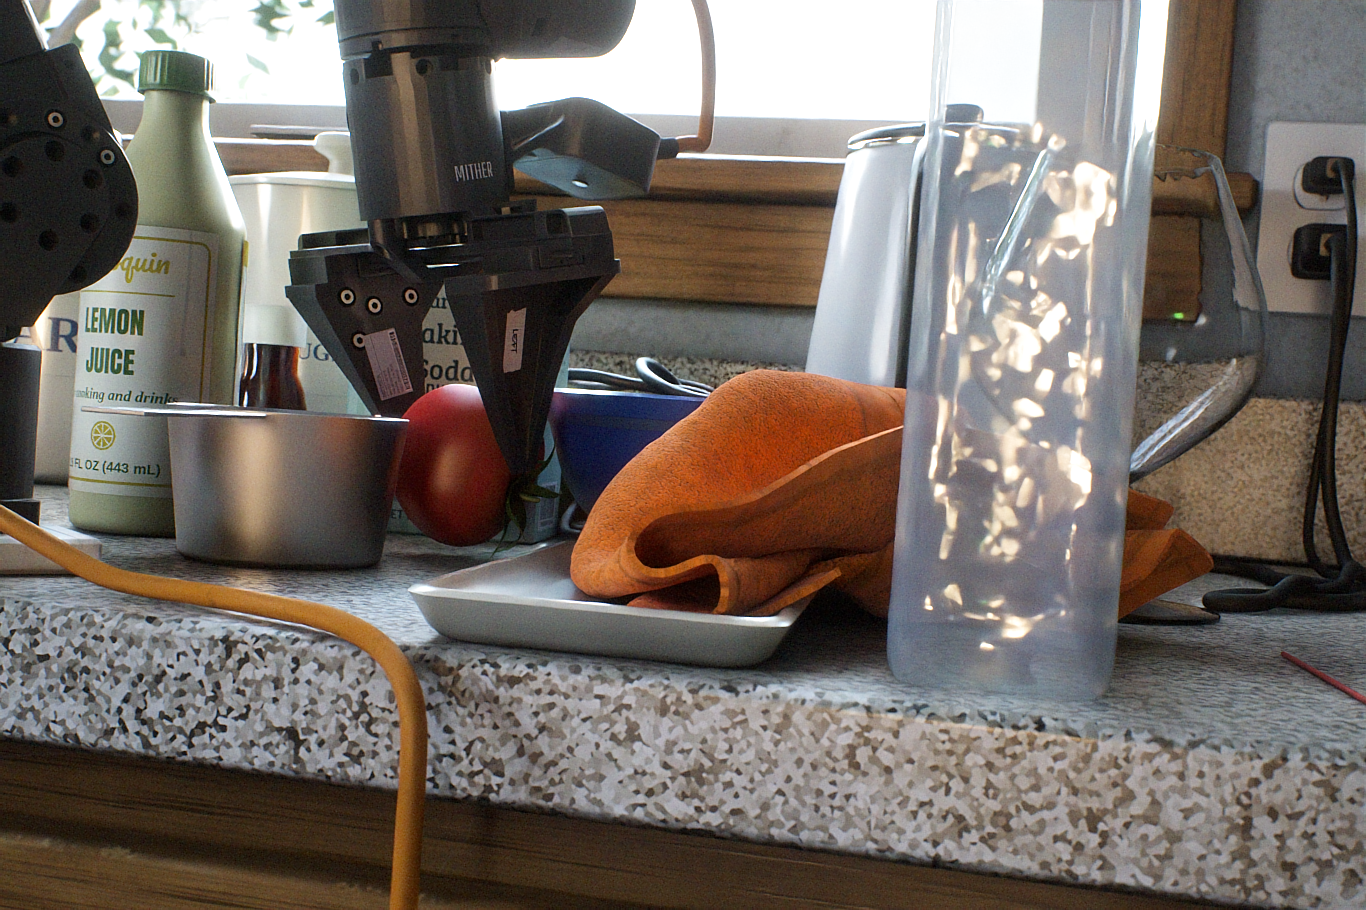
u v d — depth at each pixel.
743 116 1.057
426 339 0.699
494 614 0.395
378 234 0.580
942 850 0.359
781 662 0.410
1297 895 0.341
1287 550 0.917
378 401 0.631
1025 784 0.355
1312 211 0.925
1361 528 0.907
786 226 0.989
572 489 0.625
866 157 0.817
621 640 0.392
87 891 0.423
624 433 0.583
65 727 0.413
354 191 0.801
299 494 0.531
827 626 0.490
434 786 0.388
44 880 0.426
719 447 0.528
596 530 0.487
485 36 0.582
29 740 0.418
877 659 0.428
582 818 0.383
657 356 1.007
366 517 0.549
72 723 0.412
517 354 0.576
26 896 0.427
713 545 0.430
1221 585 0.750
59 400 0.841
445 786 0.388
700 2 0.643
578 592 0.481
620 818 0.379
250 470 0.527
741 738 0.370
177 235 0.604
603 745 0.378
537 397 0.583
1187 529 0.930
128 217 0.497
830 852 0.369
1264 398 0.920
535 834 0.414
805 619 0.503
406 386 0.640
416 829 0.370
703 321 1.017
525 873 0.415
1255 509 0.921
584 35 0.616
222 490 0.530
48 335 0.837
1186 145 0.931
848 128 1.039
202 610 0.427
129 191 0.496
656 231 1.009
